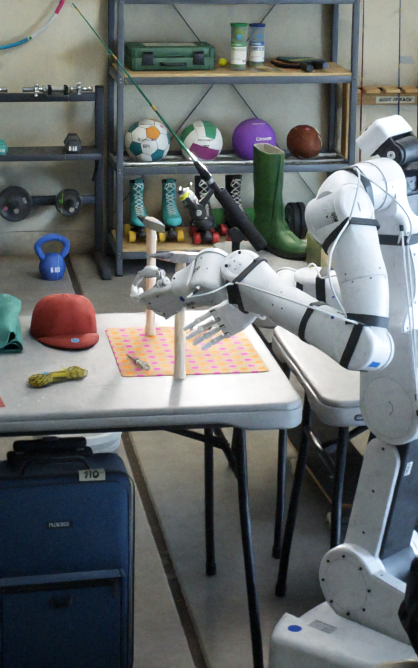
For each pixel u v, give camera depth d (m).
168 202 7.629
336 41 7.846
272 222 4.917
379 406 3.231
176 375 3.722
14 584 3.593
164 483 5.021
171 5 7.735
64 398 3.580
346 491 4.725
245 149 7.591
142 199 7.669
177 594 4.284
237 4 7.786
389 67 7.965
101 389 3.644
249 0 7.344
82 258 7.794
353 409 3.598
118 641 3.666
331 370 3.804
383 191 3.119
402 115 8.019
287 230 4.912
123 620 3.659
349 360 2.950
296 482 4.138
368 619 3.315
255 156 4.933
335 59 7.861
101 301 7.051
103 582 3.632
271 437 5.432
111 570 3.671
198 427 3.564
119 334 4.056
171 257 3.673
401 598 3.246
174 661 3.914
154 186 7.877
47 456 3.753
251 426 3.566
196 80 7.369
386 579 3.284
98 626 3.649
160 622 4.112
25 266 7.627
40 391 3.624
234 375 3.756
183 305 3.208
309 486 5.015
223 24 7.792
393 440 3.215
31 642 3.621
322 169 7.540
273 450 5.314
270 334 6.602
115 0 7.380
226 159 7.912
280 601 4.238
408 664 2.422
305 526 4.715
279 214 4.912
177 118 7.836
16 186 7.592
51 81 7.705
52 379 3.671
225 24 7.794
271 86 7.884
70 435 4.926
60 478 3.644
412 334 3.198
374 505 3.313
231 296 3.150
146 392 3.629
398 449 3.267
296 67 7.638
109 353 3.908
